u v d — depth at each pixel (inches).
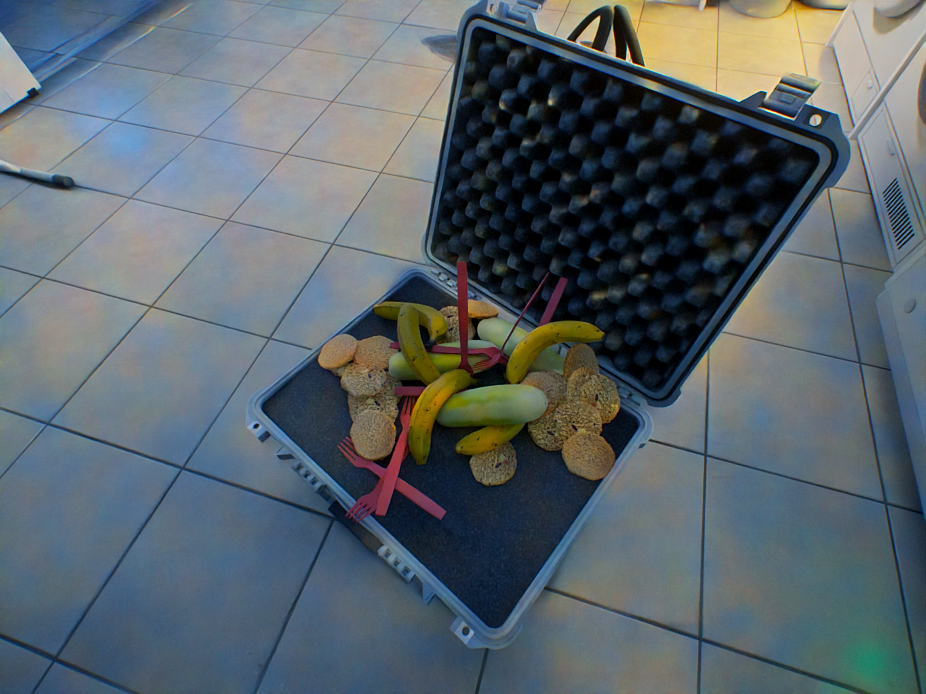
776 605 28.25
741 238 22.09
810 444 33.98
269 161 52.82
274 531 30.61
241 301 41.45
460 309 27.40
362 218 47.52
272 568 29.38
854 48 60.43
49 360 37.98
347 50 67.53
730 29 71.34
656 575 29.16
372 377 28.22
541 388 27.27
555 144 25.76
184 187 50.26
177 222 47.18
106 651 26.93
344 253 44.76
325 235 46.12
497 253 31.12
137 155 53.44
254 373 37.30
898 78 49.06
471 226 31.98
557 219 26.87
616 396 28.33
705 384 36.77
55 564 29.50
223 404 35.79
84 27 71.65
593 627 27.60
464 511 25.37
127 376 37.14
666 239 24.84
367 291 42.09
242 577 29.09
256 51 67.35
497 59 25.94
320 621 27.77
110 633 27.42
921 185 41.55
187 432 34.48
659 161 23.02
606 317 27.93
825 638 27.30
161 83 62.36
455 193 31.28
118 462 33.20
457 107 28.08
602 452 26.33
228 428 34.66
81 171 51.80
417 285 34.42
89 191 49.87
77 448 33.78
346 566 29.43
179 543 30.19
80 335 39.37
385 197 49.35
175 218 47.51
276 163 52.66
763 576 29.13
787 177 19.72
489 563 23.93
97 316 40.49
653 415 35.27
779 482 32.42
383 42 68.96
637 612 28.03
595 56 22.51
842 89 61.56
